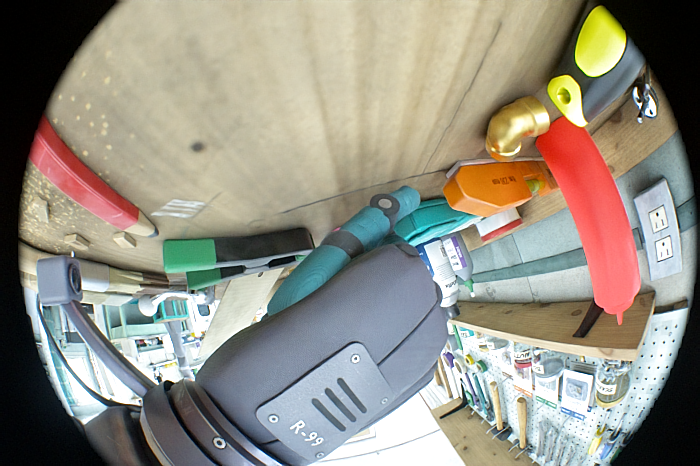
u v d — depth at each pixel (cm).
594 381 14.1
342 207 14.7
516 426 39.0
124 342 109.3
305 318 6.1
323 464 102.8
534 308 34.5
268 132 6.2
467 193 12.2
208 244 10.9
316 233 18.1
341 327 6.0
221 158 6.3
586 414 12.4
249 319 24.0
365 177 11.7
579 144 8.5
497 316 42.9
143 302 13.4
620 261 6.6
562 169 10.6
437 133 9.4
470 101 7.3
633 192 9.5
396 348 6.7
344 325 6.1
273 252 13.7
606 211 7.6
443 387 154.0
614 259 7.1
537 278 35.4
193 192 7.1
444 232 24.3
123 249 7.2
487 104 7.6
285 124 6.1
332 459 108.9
